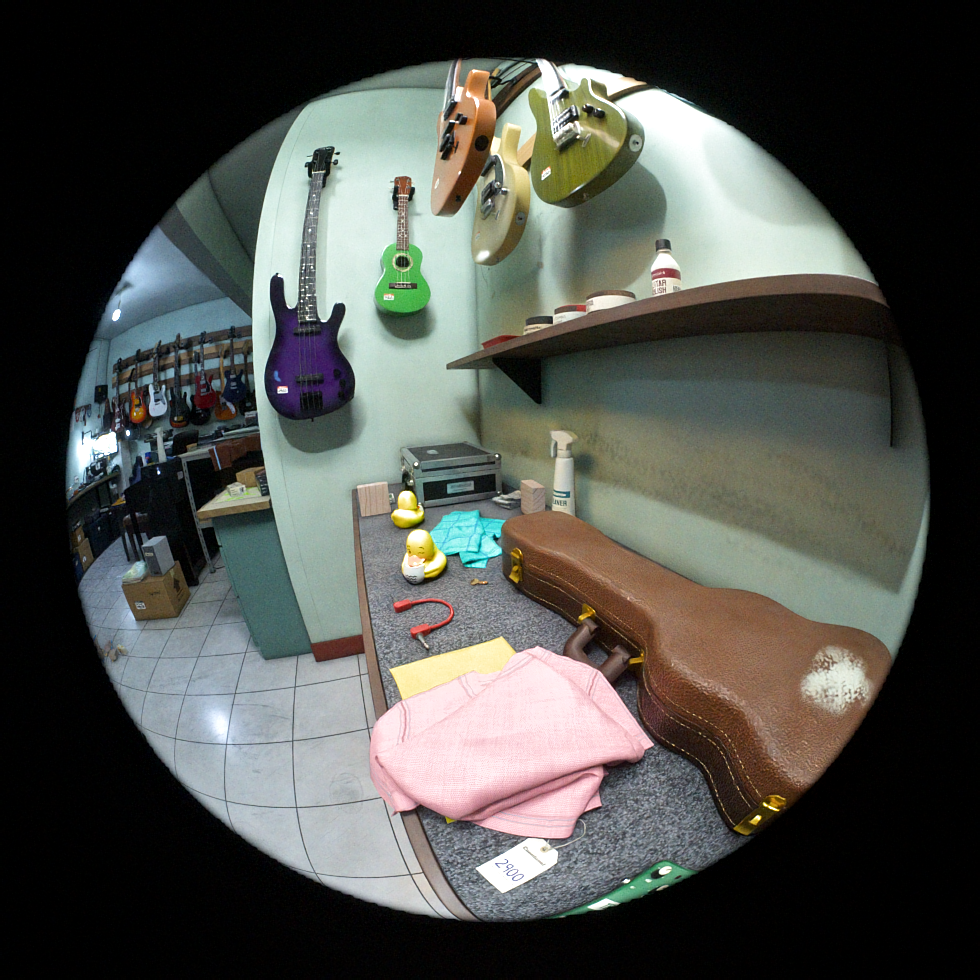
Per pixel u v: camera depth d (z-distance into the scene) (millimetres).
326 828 596
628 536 707
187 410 3123
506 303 1052
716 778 187
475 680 364
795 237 258
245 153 846
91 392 2024
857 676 151
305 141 760
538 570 503
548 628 463
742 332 398
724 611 303
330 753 893
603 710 310
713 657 245
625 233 547
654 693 269
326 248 992
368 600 539
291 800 662
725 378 445
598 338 569
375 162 939
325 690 1187
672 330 452
